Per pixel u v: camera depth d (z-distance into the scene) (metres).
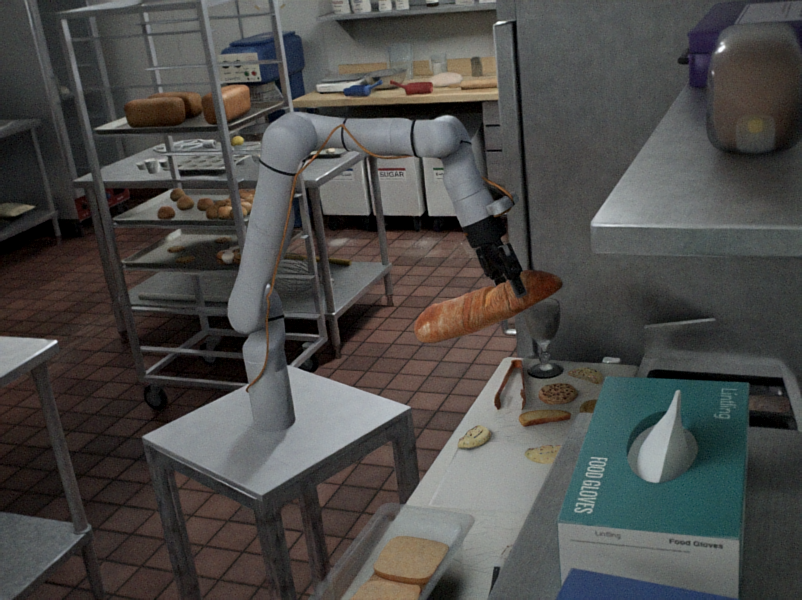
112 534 3.617
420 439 4.020
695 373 2.249
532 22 2.235
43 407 3.004
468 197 1.857
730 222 0.986
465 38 6.713
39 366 2.952
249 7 7.210
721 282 1.065
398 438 2.325
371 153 1.903
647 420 0.841
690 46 1.606
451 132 1.826
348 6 6.736
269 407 2.254
